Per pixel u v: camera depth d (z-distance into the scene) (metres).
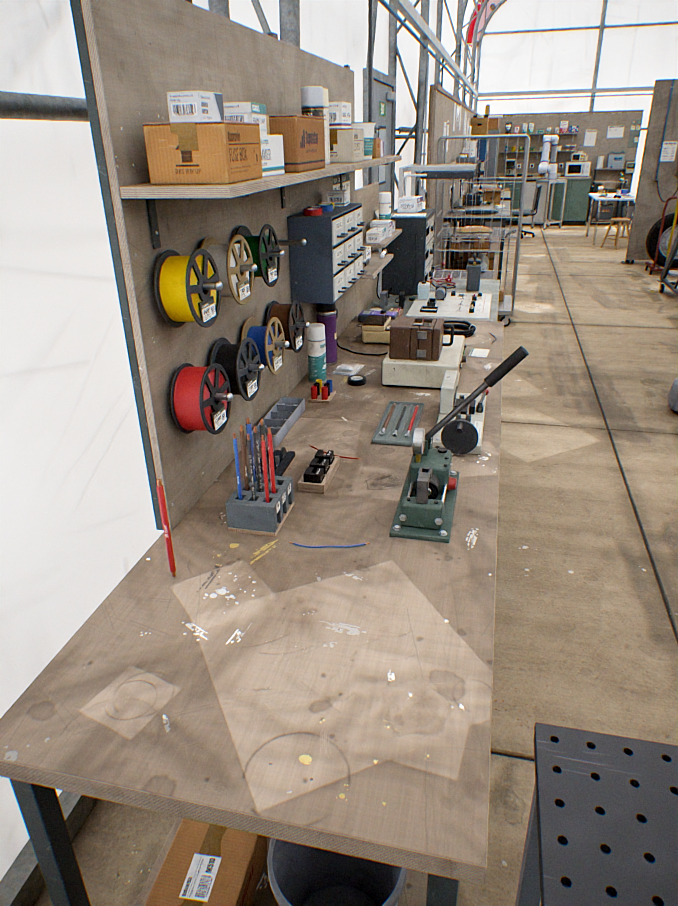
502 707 2.121
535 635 2.424
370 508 1.531
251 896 1.396
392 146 5.628
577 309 6.928
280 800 0.857
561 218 12.908
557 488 3.428
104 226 1.765
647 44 12.505
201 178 1.148
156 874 1.463
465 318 3.197
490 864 1.665
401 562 1.333
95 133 1.117
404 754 0.917
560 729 0.957
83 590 1.805
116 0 1.096
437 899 0.856
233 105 1.316
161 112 1.266
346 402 2.152
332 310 2.420
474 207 7.403
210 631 1.157
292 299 2.163
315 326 2.248
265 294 1.921
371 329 2.717
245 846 1.394
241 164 1.197
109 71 1.093
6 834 1.578
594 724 2.053
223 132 1.108
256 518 1.420
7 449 1.478
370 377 2.373
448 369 2.190
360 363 2.524
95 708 1.004
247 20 2.564
